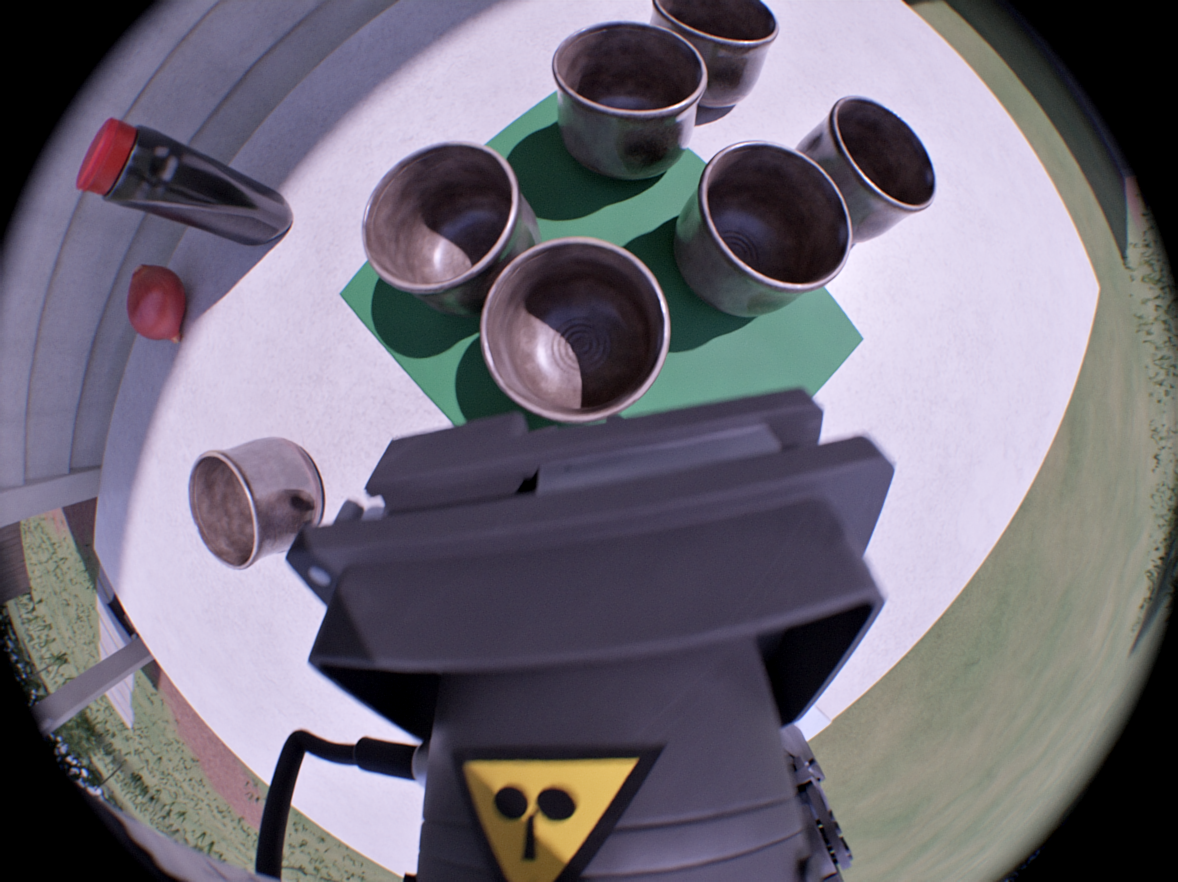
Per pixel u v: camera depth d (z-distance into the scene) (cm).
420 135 24.3
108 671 57.5
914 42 19.1
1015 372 24.0
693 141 23.7
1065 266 21.2
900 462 25.8
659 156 19.9
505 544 5.7
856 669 28.2
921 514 26.2
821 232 18.2
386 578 5.6
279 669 31.2
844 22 20.0
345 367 26.8
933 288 23.8
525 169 24.3
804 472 5.2
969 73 18.5
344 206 25.2
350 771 33.0
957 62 18.5
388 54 23.0
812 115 22.5
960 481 25.7
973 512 25.9
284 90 28.2
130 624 74.9
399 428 27.2
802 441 6.9
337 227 25.5
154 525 30.4
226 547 21.4
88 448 33.5
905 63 20.1
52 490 25.5
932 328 24.3
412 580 5.5
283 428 27.7
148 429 28.8
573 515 5.5
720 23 18.0
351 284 25.8
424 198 20.3
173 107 16.6
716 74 18.0
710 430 6.7
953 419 25.1
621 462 6.7
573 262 18.9
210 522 21.3
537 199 24.6
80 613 138.3
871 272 24.1
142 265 19.8
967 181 21.8
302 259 25.9
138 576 32.0
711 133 23.5
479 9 22.1
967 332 24.0
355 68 23.3
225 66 18.1
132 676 139.9
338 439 27.5
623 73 19.6
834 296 24.6
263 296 26.4
